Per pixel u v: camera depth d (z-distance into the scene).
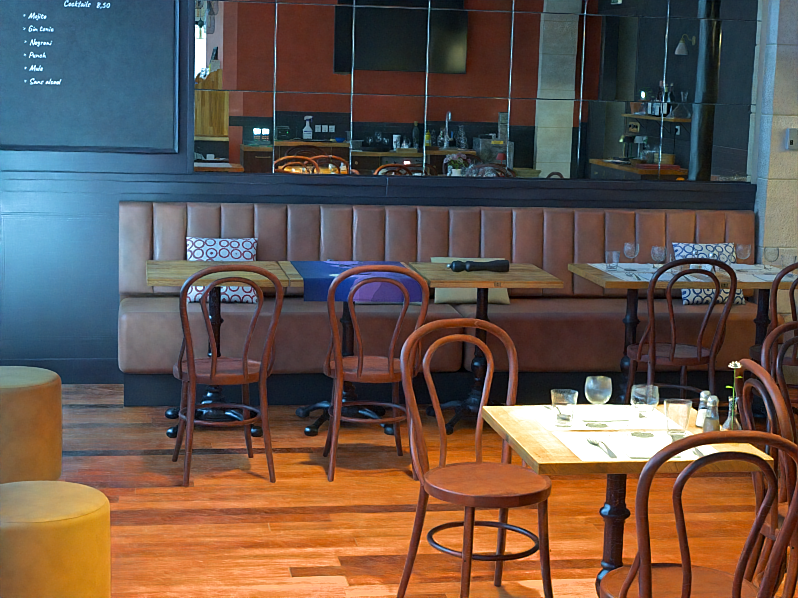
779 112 8.411
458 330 7.808
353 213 8.147
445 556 5.440
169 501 6.015
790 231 8.539
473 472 4.880
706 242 8.489
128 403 7.637
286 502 6.051
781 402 4.163
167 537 5.560
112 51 7.873
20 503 4.349
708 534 5.798
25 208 7.944
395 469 6.599
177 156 8.037
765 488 4.611
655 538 5.728
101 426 7.209
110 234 8.042
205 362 6.533
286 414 7.573
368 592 5.043
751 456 3.514
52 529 4.226
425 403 7.907
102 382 8.144
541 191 8.400
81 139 7.917
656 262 8.443
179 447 6.591
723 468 3.964
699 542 5.695
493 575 5.251
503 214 8.277
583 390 8.046
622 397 7.574
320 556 5.398
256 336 7.625
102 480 6.286
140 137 7.968
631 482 6.505
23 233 7.963
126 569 5.197
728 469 3.967
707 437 3.471
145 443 6.914
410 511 5.980
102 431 7.113
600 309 8.049
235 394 7.724
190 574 5.166
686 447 3.468
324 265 7.405
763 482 4.562
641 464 3.923
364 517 5.881
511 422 4.305
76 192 7.965
